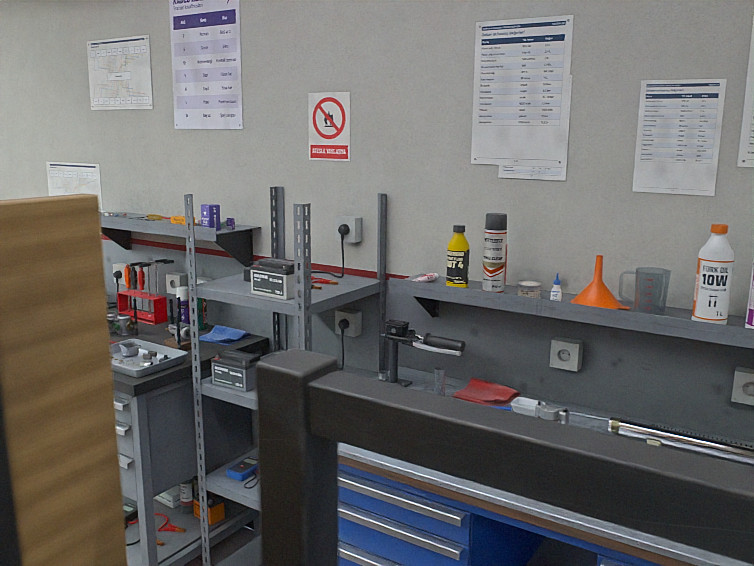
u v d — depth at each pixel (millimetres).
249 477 2459
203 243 2876
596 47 1900
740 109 1737
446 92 2167
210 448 2643
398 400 400
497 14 2035
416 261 2333
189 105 2778
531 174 2062
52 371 467
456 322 2291
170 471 2484
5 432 439
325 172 2474
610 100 1905
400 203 2328
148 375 2316
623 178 1923
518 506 1537
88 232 477
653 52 1824
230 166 2718
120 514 530
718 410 1892
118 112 3025
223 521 2775
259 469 456
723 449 1718
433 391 2202
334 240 2505
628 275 1961
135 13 2861
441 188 2235
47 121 3319
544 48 1975
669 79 1815
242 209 2723
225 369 2314
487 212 2163
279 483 448
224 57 2634
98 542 515
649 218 1904
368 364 2519
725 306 1700
